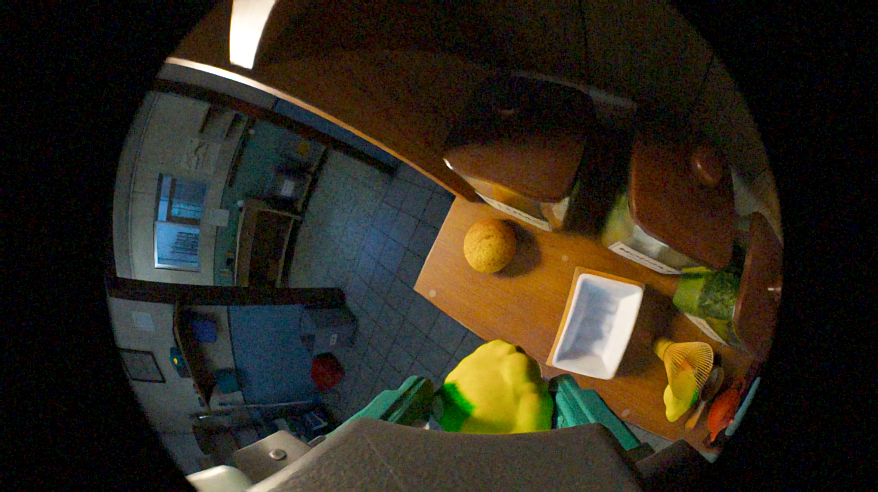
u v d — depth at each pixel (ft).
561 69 0.583
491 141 0.498
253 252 7.081
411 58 0.434
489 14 0.434
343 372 5.613
